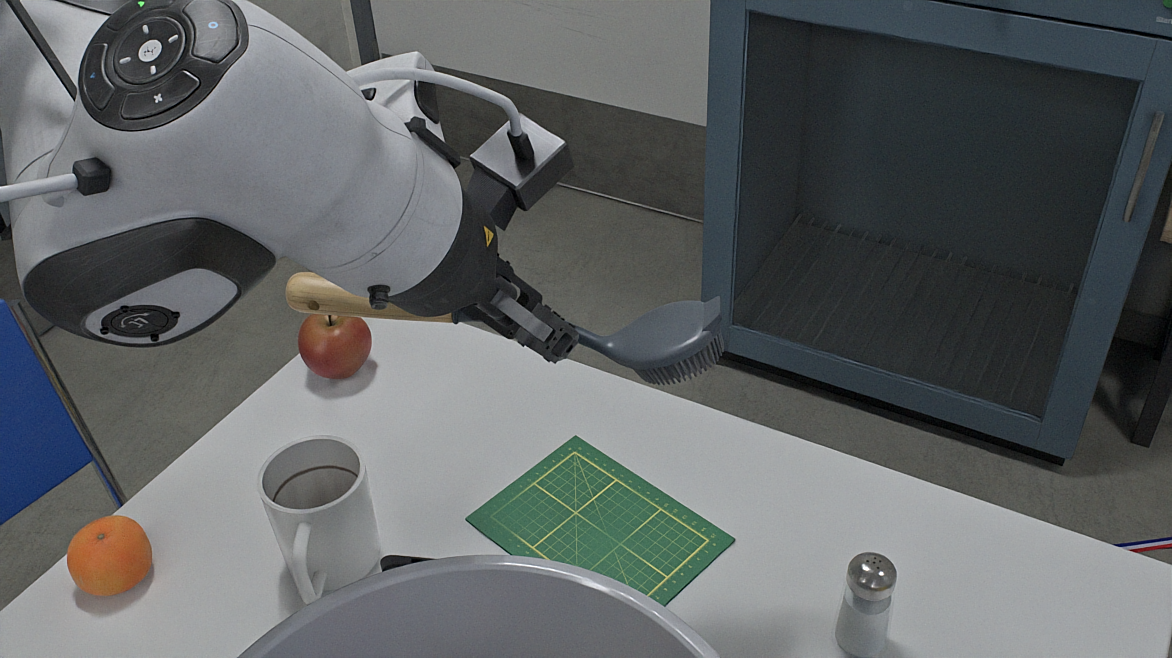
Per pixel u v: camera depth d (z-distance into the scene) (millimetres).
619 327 2293
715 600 845
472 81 2681
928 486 927
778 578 859
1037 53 1516
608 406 1020
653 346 707
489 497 937
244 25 435
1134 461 1939
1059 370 1784
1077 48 1486
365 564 869
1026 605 829
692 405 1016
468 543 899
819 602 839
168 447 2067
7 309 1097
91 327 492
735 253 1990
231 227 478
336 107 470
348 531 835
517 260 2497
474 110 2732
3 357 1102
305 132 455
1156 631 806
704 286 2067
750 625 826
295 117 448
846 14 1624
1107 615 819
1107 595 833
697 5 2255
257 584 875
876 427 2032
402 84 569
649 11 2321
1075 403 1804
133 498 953
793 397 2104
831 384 2097
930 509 907
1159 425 2005
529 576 567
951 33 1561
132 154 430
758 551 880
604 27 2400
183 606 860
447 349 1094
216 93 422
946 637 810
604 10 2376
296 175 462
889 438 2008
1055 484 1904
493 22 2546
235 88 426
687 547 883
